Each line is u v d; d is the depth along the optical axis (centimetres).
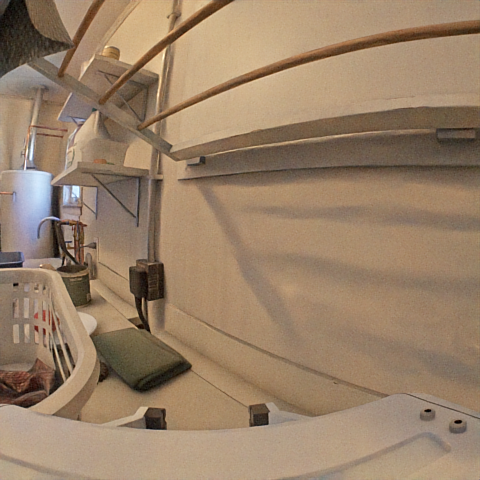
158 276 69.9
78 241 141.2
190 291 62.6
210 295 57.4
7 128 177.1
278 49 40.8
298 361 41.7
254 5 43.9
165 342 62.6
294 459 5.5
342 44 19.6
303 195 41.0
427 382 26.5
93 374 17.7
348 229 35.9
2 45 16.2
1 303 39.5
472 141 21.8
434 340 26.6
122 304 85.8
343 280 36.5
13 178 155.9
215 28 52.6
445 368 25.0
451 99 19.6
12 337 40.0
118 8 99.2
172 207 67.1
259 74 26.9
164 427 10.9
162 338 64.6
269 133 37.5
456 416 5.2
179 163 62.0
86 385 16.0
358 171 34.5
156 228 73.3
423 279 28.3
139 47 87.5
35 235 172.6
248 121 46.4
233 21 48.4
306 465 5.1
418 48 24.7
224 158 51.0
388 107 24.6
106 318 72.4
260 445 6.5
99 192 112.7
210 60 53.8
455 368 23.9
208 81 54.3
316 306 39.6
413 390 27.7
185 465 5.3
